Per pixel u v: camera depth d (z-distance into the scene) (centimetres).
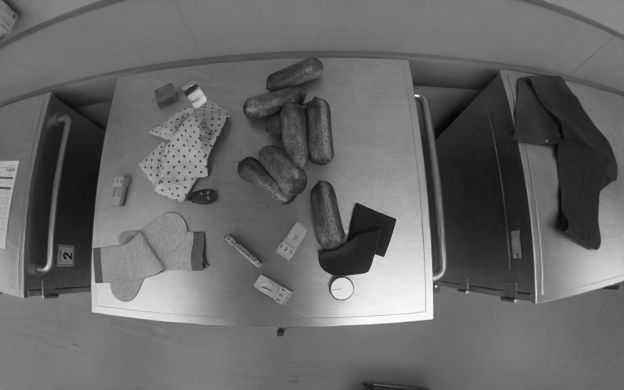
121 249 61.6
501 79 73.8
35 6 45.7
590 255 62.6
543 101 70.6
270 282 60.3
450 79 88.2
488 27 65.2
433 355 150.1
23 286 62.2
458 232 107.5
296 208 65.8
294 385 147.8
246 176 62.8
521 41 68.1
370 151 68.3
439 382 146.7
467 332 152.2
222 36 71.5
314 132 61.7
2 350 145.0
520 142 69.3
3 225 65.0
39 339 149.3
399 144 68.7
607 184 66.3
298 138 60.9
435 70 83.9
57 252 79.2
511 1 54.6
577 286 61.1
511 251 74.0
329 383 147.9
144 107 71.3
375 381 147.8
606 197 65.8
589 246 61.5
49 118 75.3
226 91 71.7
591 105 71.8
